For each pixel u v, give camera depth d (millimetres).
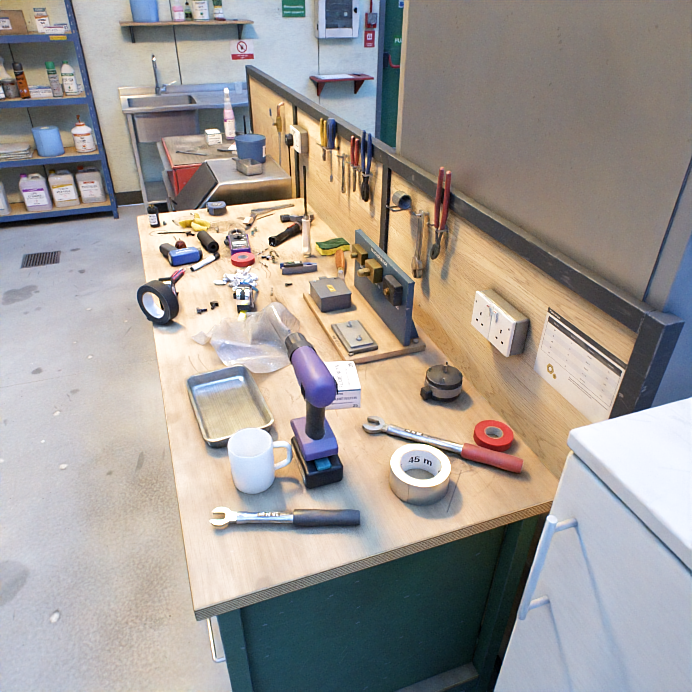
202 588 884
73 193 4594
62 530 2067
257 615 1034
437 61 1323
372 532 974
